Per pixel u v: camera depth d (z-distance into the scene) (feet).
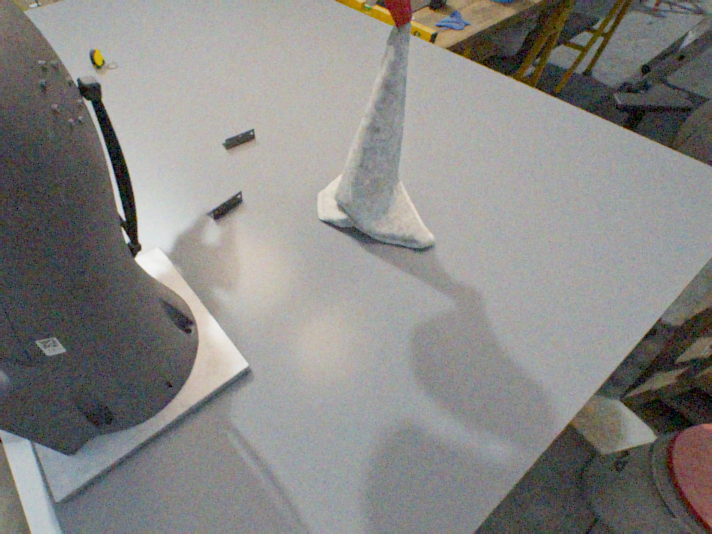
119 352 1.260
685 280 1.897
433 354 1.712
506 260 1.999
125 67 3.296
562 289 1.887
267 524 1.362
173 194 2.361
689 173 2.337
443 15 4.358
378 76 1.620
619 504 3.444
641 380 4.375
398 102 1.631
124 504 1.410
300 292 1.921
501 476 1.427
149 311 1.354
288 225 2.185
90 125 0.803
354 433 1.529
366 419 1.559
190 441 1.530
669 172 2.347
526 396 1.594
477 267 1.978
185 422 1.573
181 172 2.478
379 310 1.849
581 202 2.223
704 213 2.147
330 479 1.438
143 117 2.852
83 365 1.195
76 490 1.406
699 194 2.233
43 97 0.656
